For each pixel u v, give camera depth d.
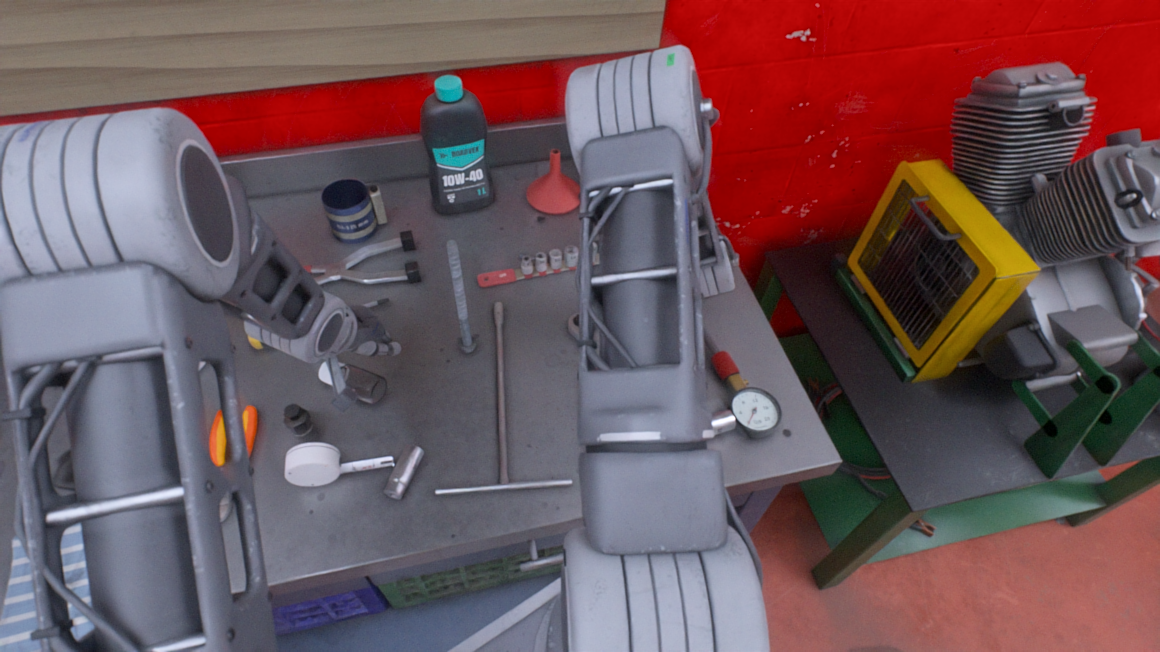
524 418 0.882
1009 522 1.553
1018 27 1.248
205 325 0.329
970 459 1.235
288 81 0.994
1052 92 1.117
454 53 1.018
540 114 1.159
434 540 0.778
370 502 0.805
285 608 1.230
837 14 1.136
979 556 1.644
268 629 0.341
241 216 0.425
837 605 1.564
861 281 1.437
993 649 1.512
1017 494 1.597
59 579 0.285
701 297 0.480
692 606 0.369
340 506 0.801
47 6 0.845
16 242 0.284
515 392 0.907
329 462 0.782
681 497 0.390
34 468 0.288
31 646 0.698
